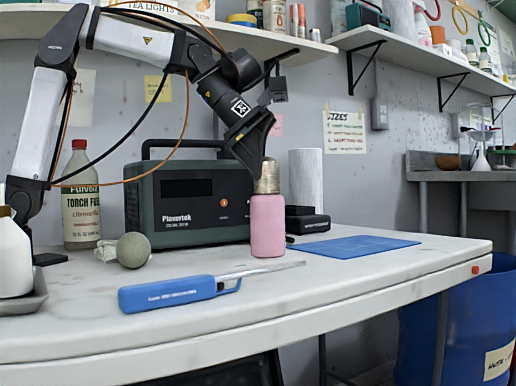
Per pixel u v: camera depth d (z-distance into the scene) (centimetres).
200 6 94.4
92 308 43.2
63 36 59.3
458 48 158.5
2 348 30.9
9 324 35.4
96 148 96.8
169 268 65.2
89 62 94.4
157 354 39.9
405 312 115.4
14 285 43.1
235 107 72.1
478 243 78.4
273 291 51.1
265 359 116.9
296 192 120.2
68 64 61.0
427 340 105.3
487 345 97.0
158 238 77.8
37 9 69.6
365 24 127.1
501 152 125.4
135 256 61.9
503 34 229.7
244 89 75.8
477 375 97.5
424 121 170.6
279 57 116.5
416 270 63.7
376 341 157.0
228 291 50.0
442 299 84.2
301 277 58.1
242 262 69.6
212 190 83.3
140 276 59.5
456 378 99.2
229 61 71.6
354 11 126.4
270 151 125.6
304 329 50.7
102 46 65.4
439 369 85.2
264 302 47.4
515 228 235.1
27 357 32.4
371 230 106.0
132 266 62.9
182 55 68.8
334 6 132.3
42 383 33.0
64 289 50.6
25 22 74.1
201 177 82.0
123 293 41.2
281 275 59.7
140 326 39.1
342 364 146.5
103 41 64.1
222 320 44.1
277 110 126.7
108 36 64.3
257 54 116.1
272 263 68.3
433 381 86.1
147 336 39.3
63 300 45.6
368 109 149.9
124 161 100.9
